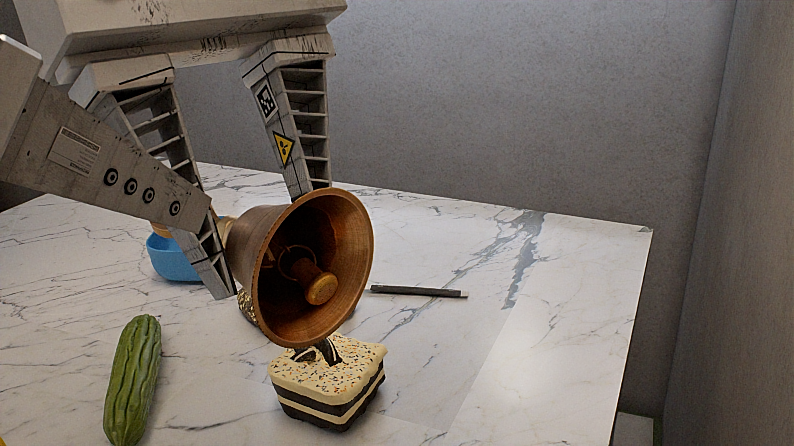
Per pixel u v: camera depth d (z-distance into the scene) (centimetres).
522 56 157.0
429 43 162.8
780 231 70.8
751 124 98.8
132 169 21.3
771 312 69.8
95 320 71.1
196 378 62.2
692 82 147.6
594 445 54.3
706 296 122.3
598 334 68.8
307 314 30.1
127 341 60.7
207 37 29.7
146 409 55.6
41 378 62.1
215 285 29.0
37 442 54.6
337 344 59.7
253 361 64.6
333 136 179.4
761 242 79.9
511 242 88.3
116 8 26.0
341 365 56.9
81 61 26.8
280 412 57.9
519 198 169.1
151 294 76.0
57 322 70.7
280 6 29.9
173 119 28.7
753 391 73.2
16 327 69.9
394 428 56.1
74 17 25.1
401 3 161.7
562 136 160.5
